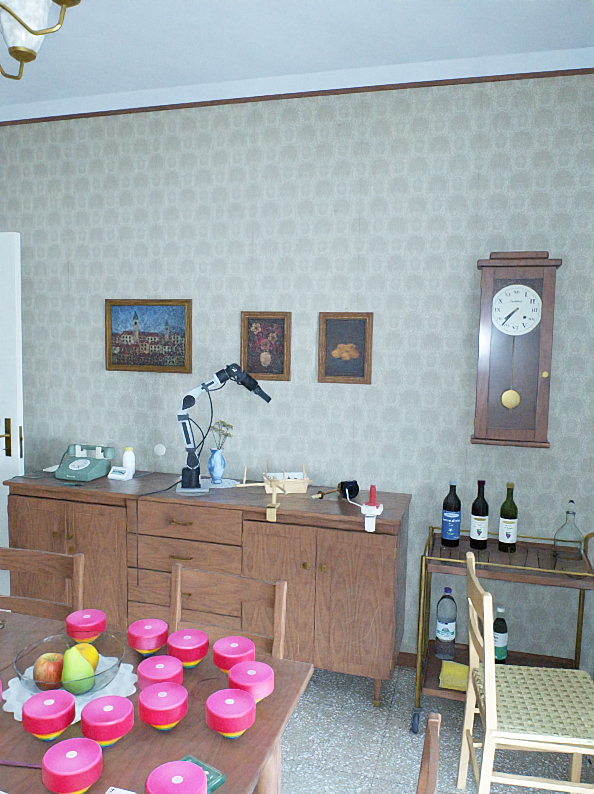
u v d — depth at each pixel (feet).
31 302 11.370
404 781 7.308
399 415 9.686
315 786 7.200
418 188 9.331
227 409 10.471
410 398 9.618
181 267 10.493
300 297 9.968
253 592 6.194
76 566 6.659
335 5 7.653
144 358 10.793
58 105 10.894
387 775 7.408
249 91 9.925
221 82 10.041
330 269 9.798
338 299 9.802
